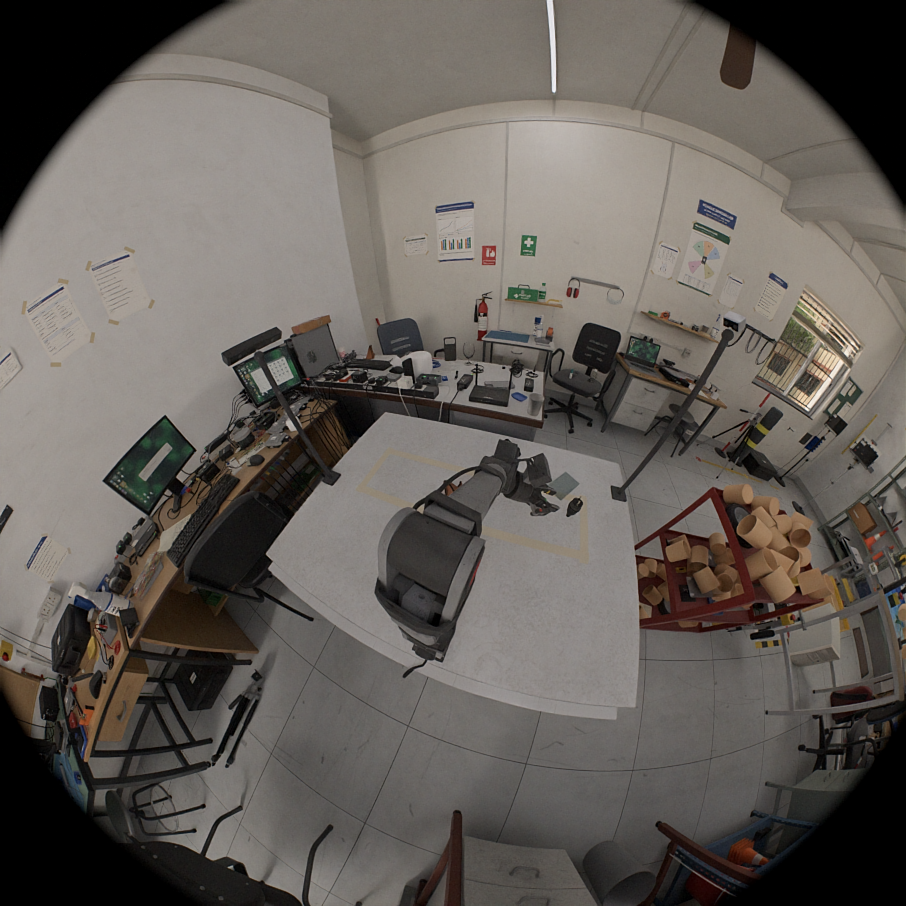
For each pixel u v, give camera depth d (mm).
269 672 650
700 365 1440
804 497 1061
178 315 457
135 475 362
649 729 425
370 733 542
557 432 2009
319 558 528
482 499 246
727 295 884
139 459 383
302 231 840
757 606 515
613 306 1525
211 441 813
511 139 731
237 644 623
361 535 588
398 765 445
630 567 481
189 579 327
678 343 1437
